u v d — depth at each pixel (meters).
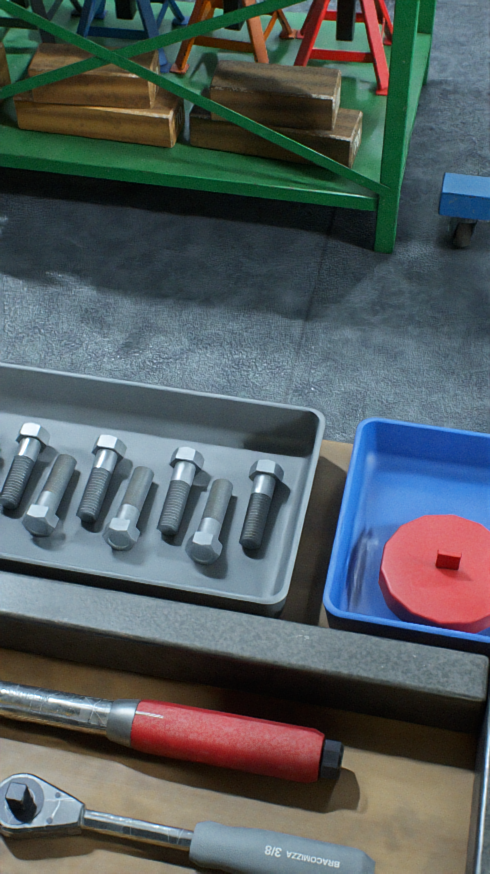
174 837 0.584
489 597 0.663
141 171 2.066
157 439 0.765
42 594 0.646
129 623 0.633
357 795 0.609
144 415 0.771
